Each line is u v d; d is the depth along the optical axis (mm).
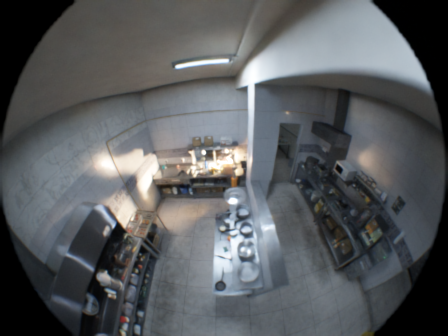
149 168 3348
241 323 1176
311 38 212
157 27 331
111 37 242
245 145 3571
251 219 1536
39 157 453
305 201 3486
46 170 575
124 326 589
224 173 3392
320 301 1158
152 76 1420
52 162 678
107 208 1356
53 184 684
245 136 3427
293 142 5137
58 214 693
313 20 154
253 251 1131
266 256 887
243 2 218
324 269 1717
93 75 527
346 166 2099
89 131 1340
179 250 2526
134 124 2607
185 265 2226
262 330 992
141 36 361
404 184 667
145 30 320
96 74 544
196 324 1161
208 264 2261
